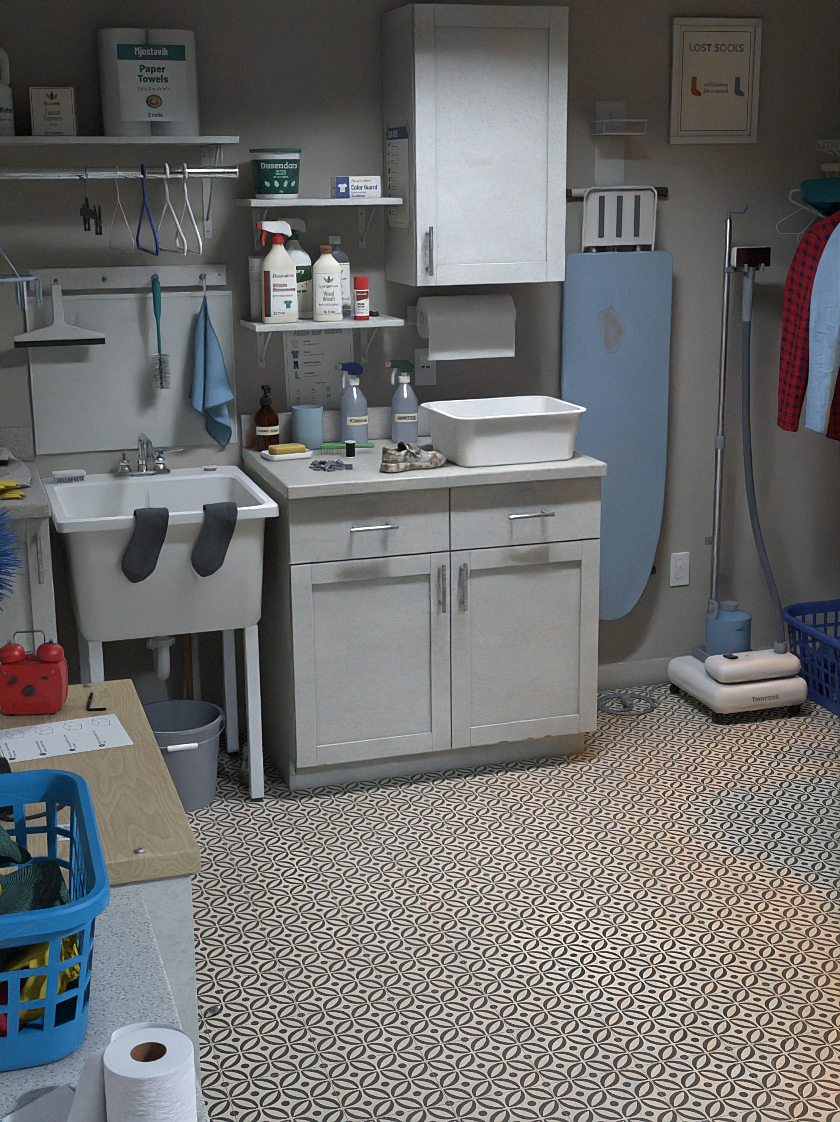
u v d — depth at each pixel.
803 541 5.294
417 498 4.172
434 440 4.429
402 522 4.175
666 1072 2.986
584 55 4.656
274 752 4.542
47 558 3.904
